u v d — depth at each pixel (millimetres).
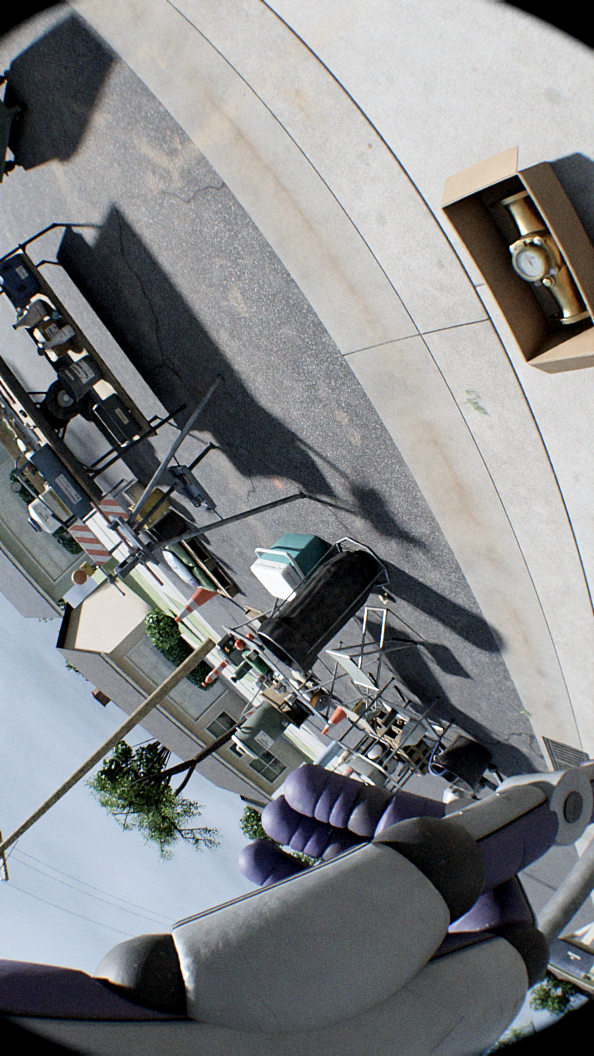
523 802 83
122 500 7549
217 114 1293
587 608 1774
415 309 1452
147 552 2666
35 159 2183
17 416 3076
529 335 1075
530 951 58
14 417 3241
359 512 2656
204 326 2401
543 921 1395
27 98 1734
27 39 1321
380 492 2375
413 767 5164
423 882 64
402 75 830
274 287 1838
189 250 2006
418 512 2261
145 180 1799
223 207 1659
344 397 2055
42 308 3032
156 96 1348
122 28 1099
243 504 3823
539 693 2563
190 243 1962
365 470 2335
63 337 2907
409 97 876
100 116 1598
